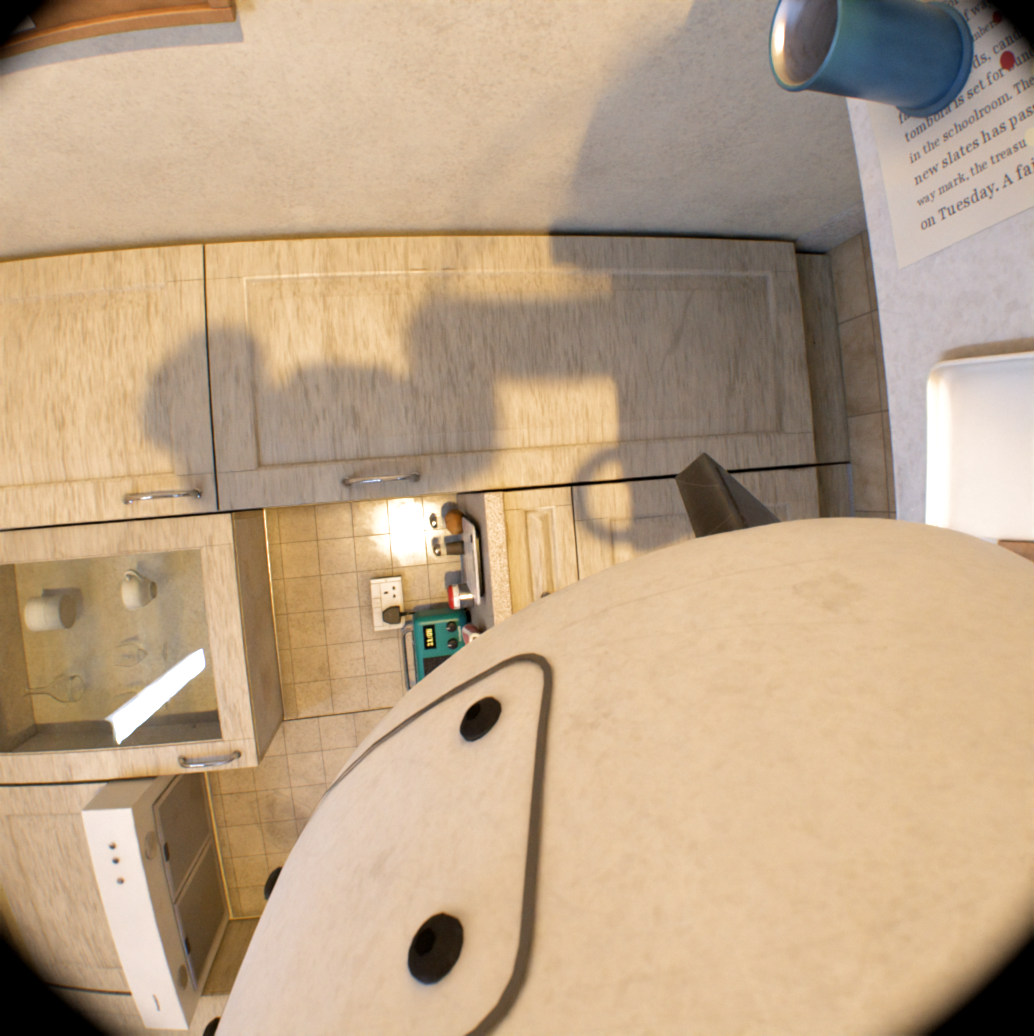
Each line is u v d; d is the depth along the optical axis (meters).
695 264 1.249
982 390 0.292
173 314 1.056
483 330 1.165
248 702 1.321
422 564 1.704
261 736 1.379
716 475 0.058
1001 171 0.264
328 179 0.932
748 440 1.270
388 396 1.130
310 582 1.647
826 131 0.871
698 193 1.083
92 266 1.027
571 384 1.198
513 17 0.613
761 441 1.275
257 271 1.085
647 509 1.226
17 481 1.008
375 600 1.639
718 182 1.041
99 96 0.642
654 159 0.951
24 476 1.009
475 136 0.851
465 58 0.677
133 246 1.074
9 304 1.004
